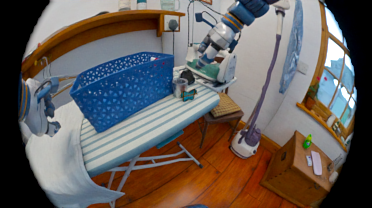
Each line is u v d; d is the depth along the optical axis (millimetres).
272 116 814
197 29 750
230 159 906
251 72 860
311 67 353
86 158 115
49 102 72
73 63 291
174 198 597
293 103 593
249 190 591
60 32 100
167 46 669
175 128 216
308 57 348
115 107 185
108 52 426
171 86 300
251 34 688
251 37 703
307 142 370
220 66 364
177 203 559
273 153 807
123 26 393
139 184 663
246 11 144
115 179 643
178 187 687
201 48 253
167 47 673
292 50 283
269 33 554
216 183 709
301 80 475
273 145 845
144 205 502
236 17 164
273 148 847
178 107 260
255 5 121
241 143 839
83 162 99
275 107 764
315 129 395
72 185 54
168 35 626
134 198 537
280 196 400
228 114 826
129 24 409
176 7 529
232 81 421
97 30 304
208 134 1190
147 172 778
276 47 382
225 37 188
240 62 910
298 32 183
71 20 154
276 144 818
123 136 177
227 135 1169
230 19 172
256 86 870
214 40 201
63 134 131
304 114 506
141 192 602
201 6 634
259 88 851
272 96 762
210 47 218
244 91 1001
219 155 955
